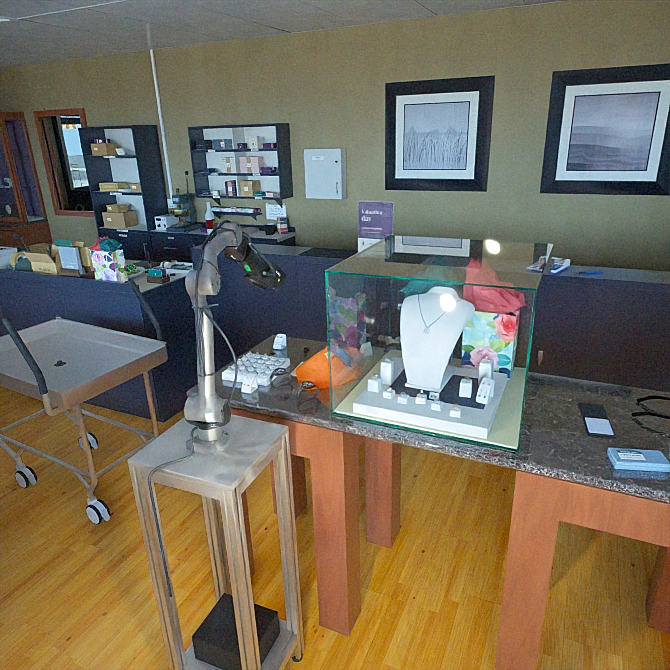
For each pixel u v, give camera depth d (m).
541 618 1.559
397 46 3.949
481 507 2.617
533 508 1.446
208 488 1.340
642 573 2.206
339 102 4.274
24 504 2.744
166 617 1.617
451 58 3.824
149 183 5.086
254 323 3.415
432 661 1.871
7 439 2.823
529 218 3.970
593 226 3.808
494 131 3.869
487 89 3.774
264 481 2.864
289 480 1.621
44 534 2.531
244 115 4.667
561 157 3.718
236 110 4.683
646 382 2.534
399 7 3.471
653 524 1.320
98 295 3.243
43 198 6.090
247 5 3.282
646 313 2.432
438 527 2.495
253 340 3.467
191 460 1.415
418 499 2.687
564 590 2.138
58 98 5.491
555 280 2.549
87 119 5.424
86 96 5.329
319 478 1.741
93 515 2.555
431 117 3.990
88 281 3.240
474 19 3.681
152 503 1.389
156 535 1.515
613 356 2.557
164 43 4.549
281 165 4.488
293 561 1.718
